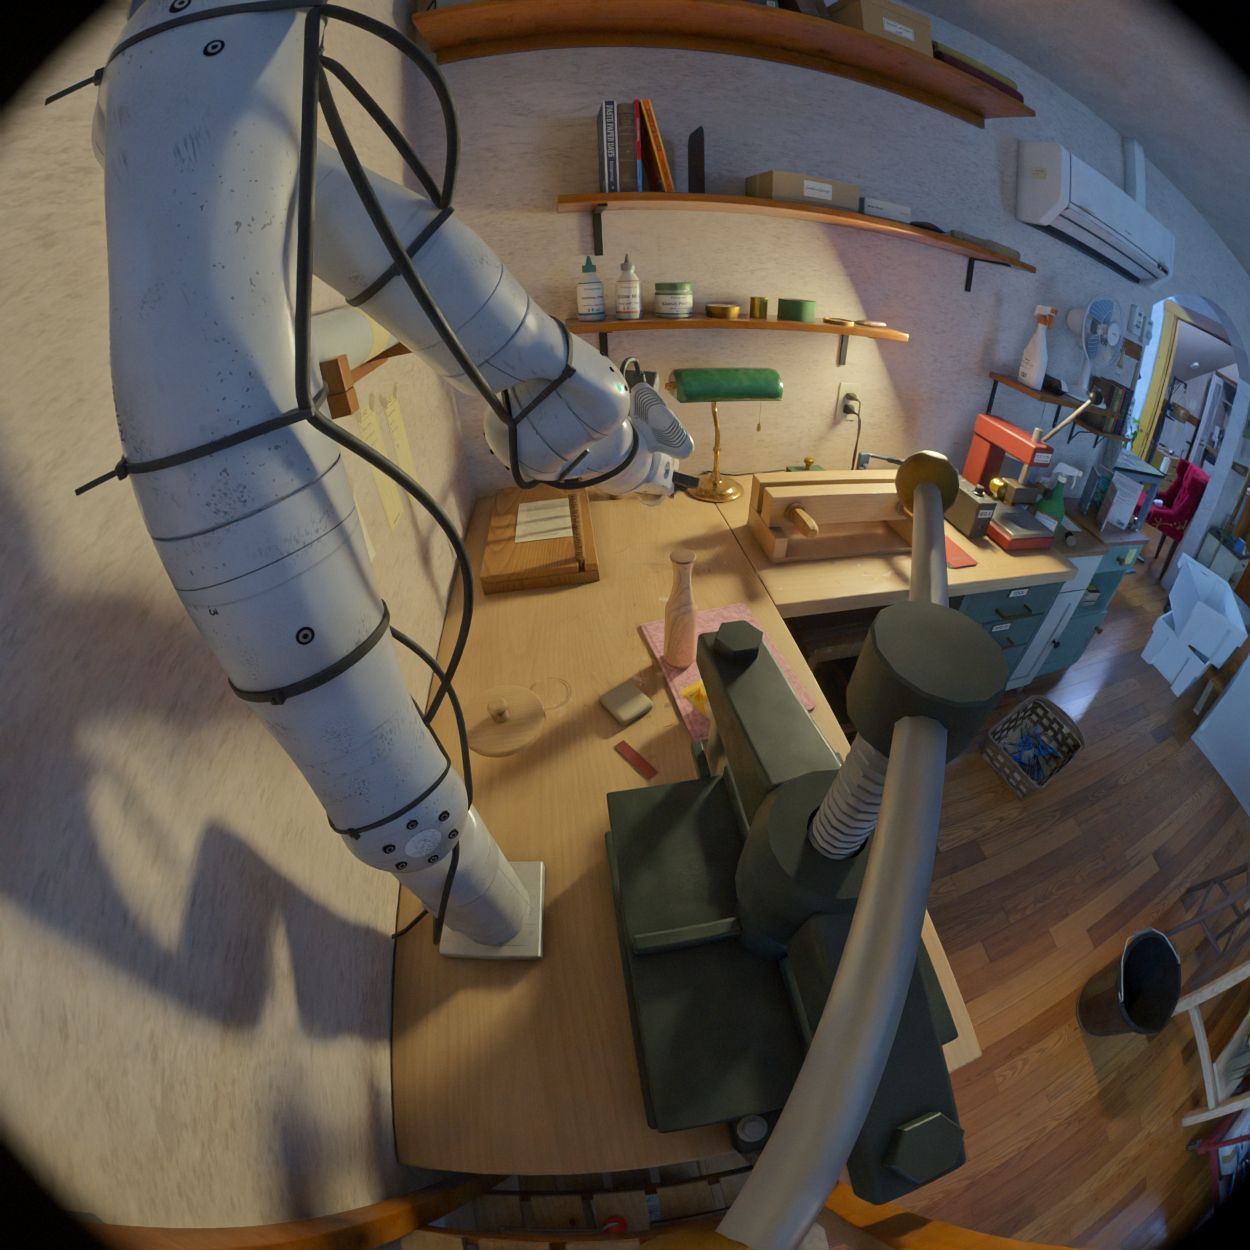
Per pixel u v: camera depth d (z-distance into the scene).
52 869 0.104
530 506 1.162
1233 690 1.219
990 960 1.050
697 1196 0.326
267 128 0.072
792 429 1.330
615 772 0.659
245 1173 0.107
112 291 0.069
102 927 0.124
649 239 0.950
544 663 0.823
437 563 0.915
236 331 0.107
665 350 1.141
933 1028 0.173
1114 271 0.952
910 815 0.116
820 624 1.271
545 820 0.604
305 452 0.149
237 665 0.166
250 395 0.121
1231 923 0.678
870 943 0.093
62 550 0.145
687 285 0.939
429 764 0.262
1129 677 1.832
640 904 0.379
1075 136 0.621
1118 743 1.553
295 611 0.165
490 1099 0.344
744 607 0.914
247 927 0.251
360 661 0.203
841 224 0.910
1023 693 1.832
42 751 0.119
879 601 0.965
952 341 1.176
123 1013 0.107
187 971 0.175
